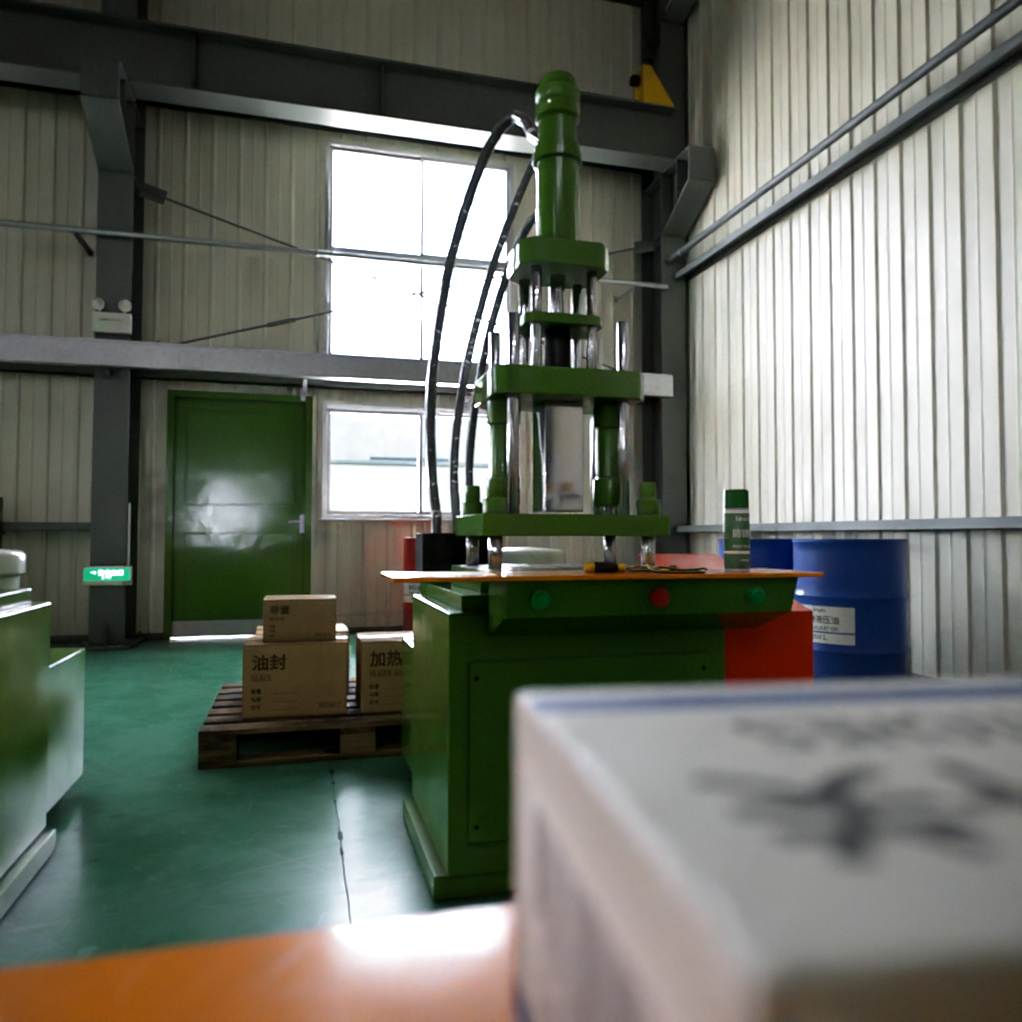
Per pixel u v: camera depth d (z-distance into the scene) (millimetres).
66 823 2362
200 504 6706
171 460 6609
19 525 6174
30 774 2038
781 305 6040
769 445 6173
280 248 6404
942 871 62
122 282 6136
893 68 4916
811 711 119
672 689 136
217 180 6820
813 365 5653
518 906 129
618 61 7889
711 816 74
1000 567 4106
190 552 6673
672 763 91
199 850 2161
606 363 7740
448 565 2532
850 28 5307
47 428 6385
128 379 6124
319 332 7008
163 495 6600
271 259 6919
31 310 6398
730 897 57
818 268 5610
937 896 58
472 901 1862
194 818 2406
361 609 7018
